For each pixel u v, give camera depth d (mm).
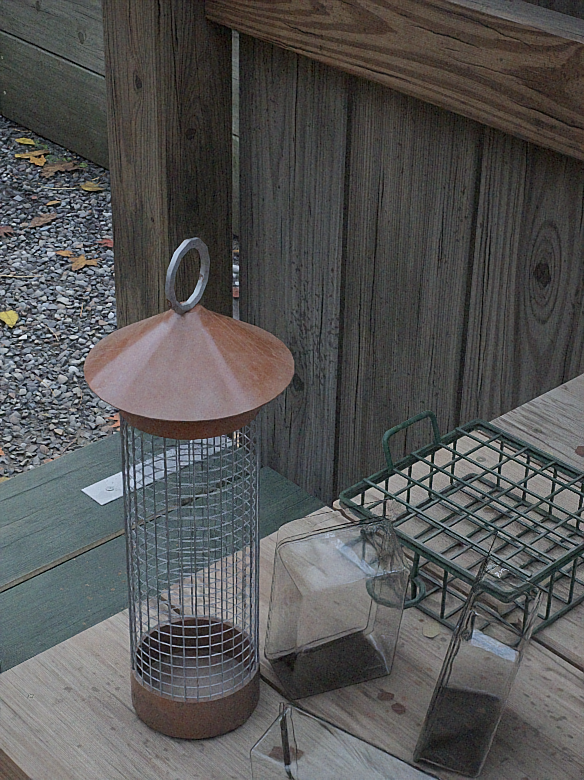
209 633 763
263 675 848
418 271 1329
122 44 1394
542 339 1243
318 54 1276
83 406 2727
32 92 3757
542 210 1197
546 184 1184
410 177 1297
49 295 3079
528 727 813
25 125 3836
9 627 1241
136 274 1507
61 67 3621
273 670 847
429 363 1359
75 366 2843
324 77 1336
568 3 1111
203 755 790
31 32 3670
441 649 865
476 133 1224
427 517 894
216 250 1503
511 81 1126
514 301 1253
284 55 1366
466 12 1137
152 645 835
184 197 1446
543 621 882
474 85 1155
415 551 877
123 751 792
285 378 709
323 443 1518
